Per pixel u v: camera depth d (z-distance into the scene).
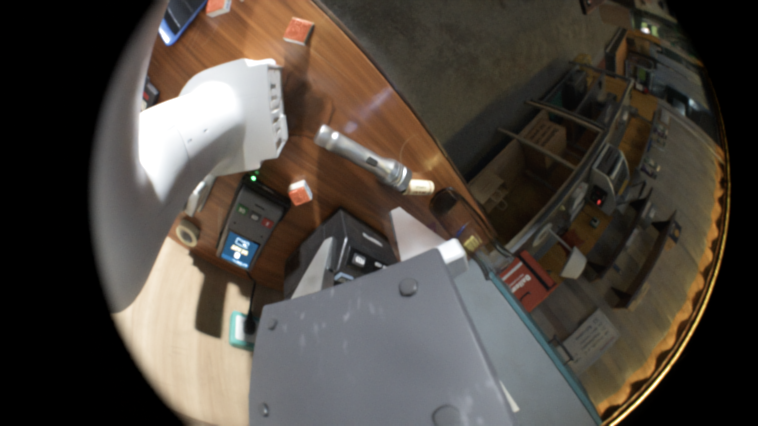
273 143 0.170
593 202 1.075
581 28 1.167
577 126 1.271
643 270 0.554
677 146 0.509
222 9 0.077
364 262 0.282
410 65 1.015
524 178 1.707
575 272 0.741
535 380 0.318
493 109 1.434
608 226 0.973
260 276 0.346
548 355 0.360
